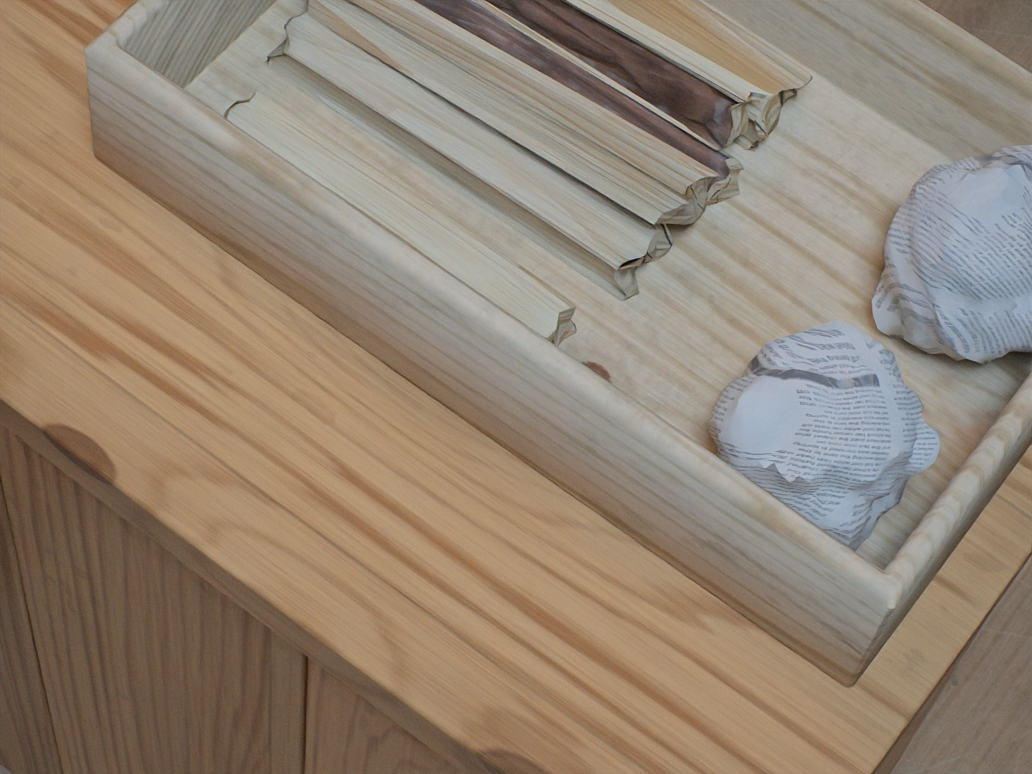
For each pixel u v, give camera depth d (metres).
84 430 0.696
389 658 0.670
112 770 0.932
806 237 0.741
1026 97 0.717
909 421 0.660
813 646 0.672
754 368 0.679
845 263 0.738
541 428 0.681
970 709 1.114
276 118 0.734
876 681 0.679
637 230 0.721
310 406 0.706
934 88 0.741
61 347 0.708
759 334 0.723
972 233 0.689
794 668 0.679
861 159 0.757
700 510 0.658
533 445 0.691
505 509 0.695
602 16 0.749
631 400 0.653
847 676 0.672
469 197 0.737
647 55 0.743
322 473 0.696
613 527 0.695
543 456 0.692
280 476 0.694
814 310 0.729
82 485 0.707
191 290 0.721
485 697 0.667
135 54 0.707
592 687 0.671
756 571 0.662
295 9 0.766
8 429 0.714
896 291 0.709
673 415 0.708
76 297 0.716
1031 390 0.664
